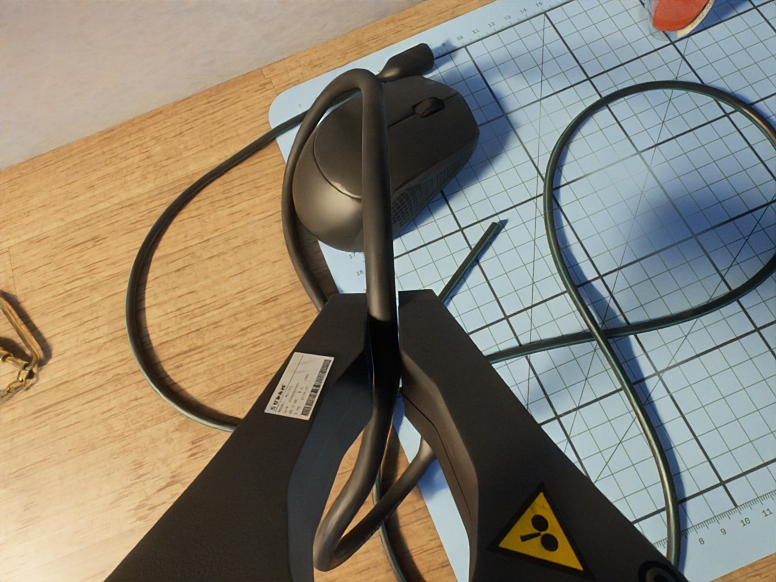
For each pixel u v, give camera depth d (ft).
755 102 0.735
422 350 0.310
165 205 0.802
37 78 0.763
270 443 0.261
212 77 0.896
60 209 0.821
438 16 0.847
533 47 0.800
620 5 0.805
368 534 0.568
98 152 0.844
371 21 0.913
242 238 0.772
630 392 0.626
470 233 0.726
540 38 0.804
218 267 0.763
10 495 0.701
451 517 0.626
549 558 0.201
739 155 0.716
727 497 0.601
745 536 0.588
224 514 0.230
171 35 0.781
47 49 0.724
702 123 0.735
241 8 0.783
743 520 0.593
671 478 0.600
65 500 0.691
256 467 0.249
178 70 0.852
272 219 0.776
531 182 0.738
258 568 0.209
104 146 0.846
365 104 0.439
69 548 0.673
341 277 0.728
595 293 0.684
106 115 0.886
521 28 0.813
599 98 0.763
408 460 0.650
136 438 0.704
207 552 0.216
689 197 0.707
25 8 0.657
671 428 0.628
